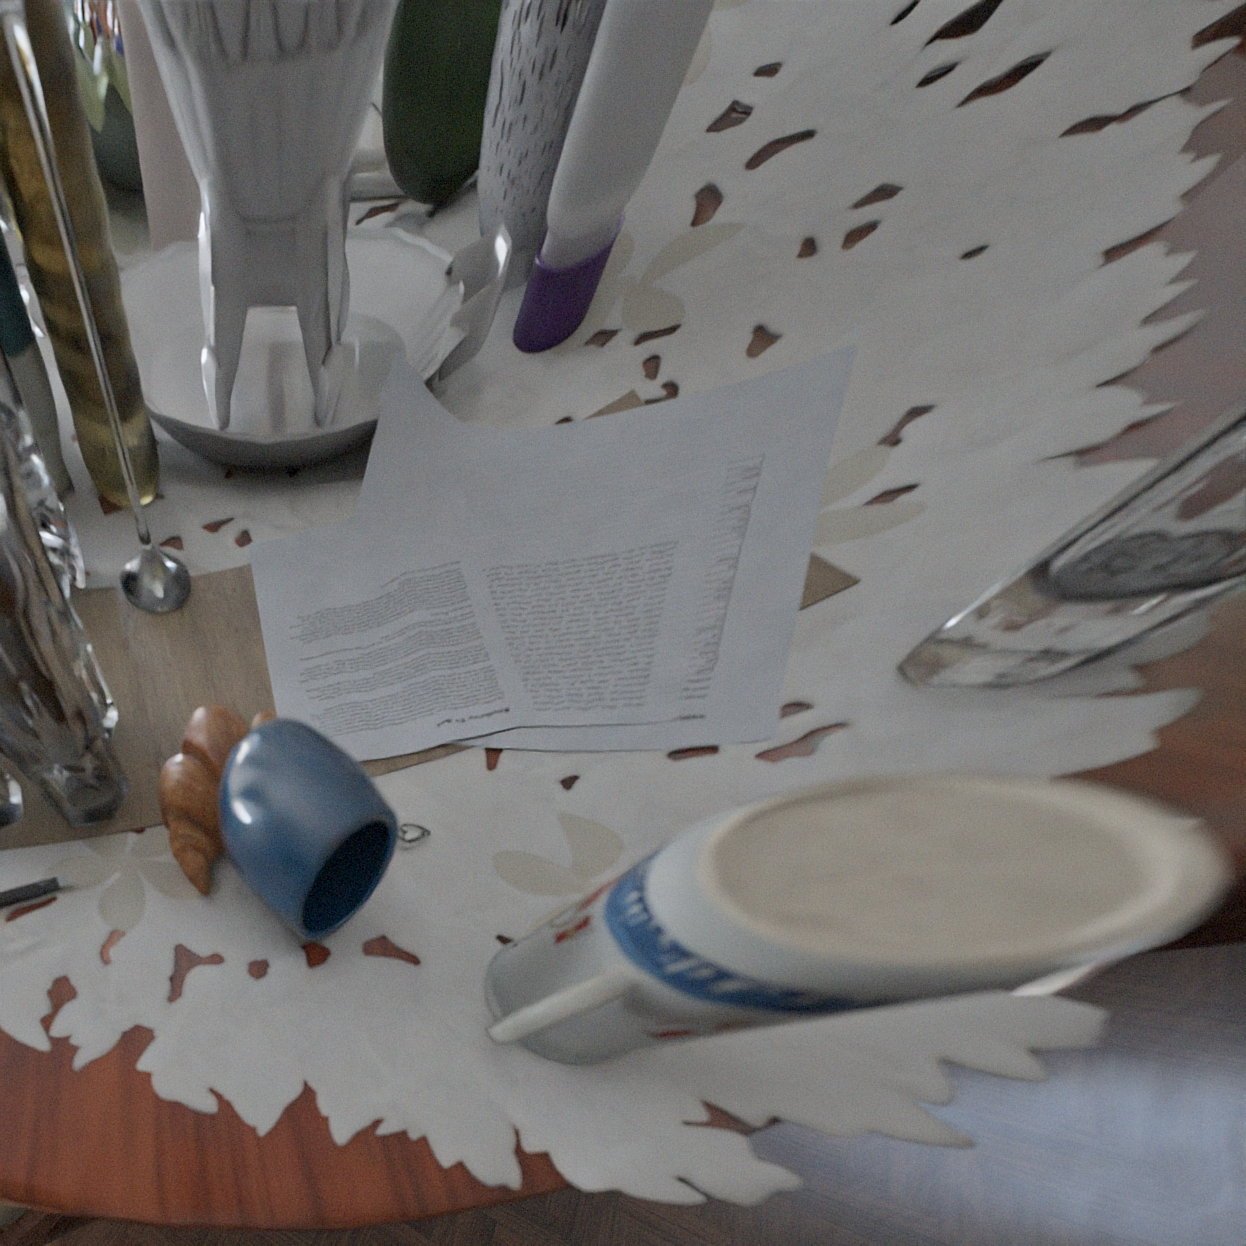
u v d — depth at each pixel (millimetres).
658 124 328
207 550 324
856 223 348
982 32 375
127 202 455
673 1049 164
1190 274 290
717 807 210
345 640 281
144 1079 168
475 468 327
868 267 334
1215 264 290
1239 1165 862
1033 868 98
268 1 278
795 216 361
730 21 432
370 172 443
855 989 95
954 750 210
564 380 349
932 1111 888
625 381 339
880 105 378
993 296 307
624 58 317
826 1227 814
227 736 174
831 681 231
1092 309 292
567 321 357
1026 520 251
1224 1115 887
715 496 287
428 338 356
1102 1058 922
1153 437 259
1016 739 209
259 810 131
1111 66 347
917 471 273
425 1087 161
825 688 230
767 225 363
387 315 380
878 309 320
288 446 330
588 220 337
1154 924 91
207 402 367
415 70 392
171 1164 154
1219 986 964
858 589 251
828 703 227
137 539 329
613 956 117
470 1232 805
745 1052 163
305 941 193
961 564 247
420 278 371
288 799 123
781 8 424
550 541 295
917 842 102
